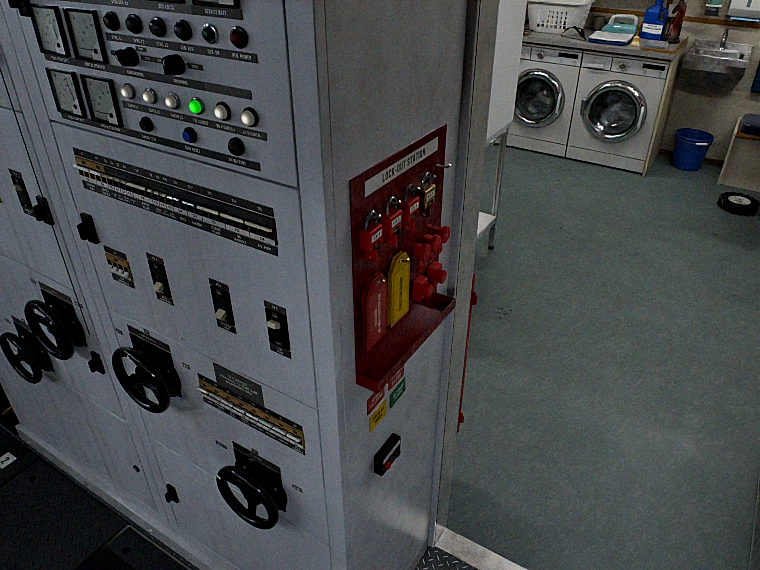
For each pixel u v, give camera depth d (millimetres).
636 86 4194
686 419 2365
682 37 4385
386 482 1370
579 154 4655
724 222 3821
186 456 1500
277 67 746
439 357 1429
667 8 4344
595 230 3719
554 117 4580
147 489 1790
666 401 2451
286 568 1500
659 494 2064
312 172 800
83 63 956
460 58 1045
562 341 2786
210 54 796
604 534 1934
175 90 869
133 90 917
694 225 3783
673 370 2613
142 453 1663
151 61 866
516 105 4713
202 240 1012
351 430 1115
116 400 1578
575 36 4385
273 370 1086
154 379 1251
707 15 4232
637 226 3767
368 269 976
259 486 1245
